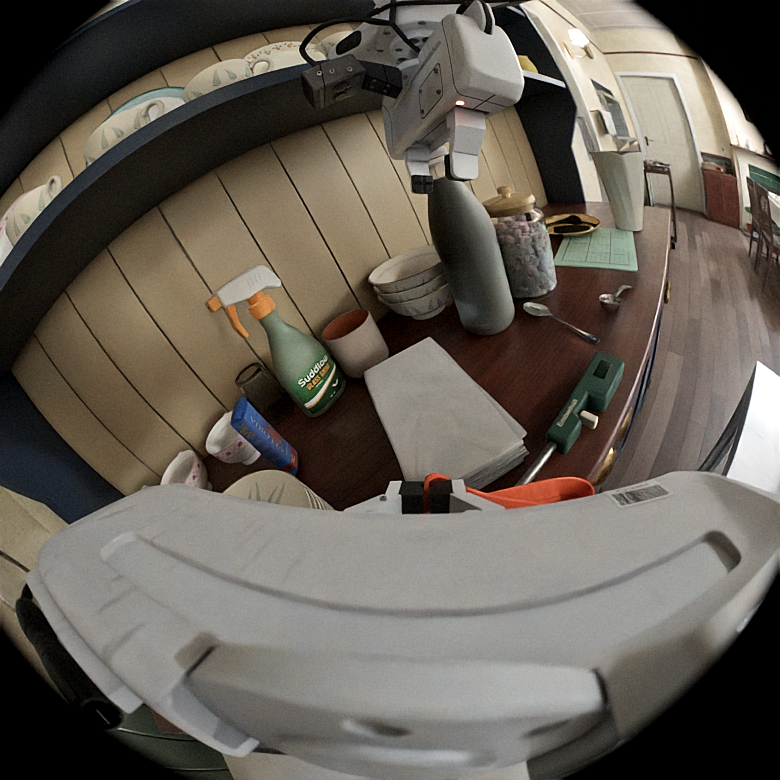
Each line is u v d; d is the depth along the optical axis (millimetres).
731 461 144
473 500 90
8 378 190
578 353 288
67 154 158
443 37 79
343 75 125
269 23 204
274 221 410
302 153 386
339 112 351
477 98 99
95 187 133
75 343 284
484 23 58
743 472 116
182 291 370
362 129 416
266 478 252
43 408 259
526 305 392
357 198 465
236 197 364
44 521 276
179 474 391
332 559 52
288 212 416
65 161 163
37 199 100
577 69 754
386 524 66
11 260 88
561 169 632
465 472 209
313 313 498
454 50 78
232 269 402
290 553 53
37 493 170
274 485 243
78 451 315
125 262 303
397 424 282
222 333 425
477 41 67
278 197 398
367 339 406
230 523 64
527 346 339
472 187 586
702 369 784
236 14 140
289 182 397
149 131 133
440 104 118
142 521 56
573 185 639
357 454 331
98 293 290
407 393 310
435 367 322
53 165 148
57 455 258
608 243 425
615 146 1214
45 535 261
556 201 737
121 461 372
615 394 225
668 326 1085
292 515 72
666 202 2064
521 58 337
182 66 198
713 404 645
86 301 280
